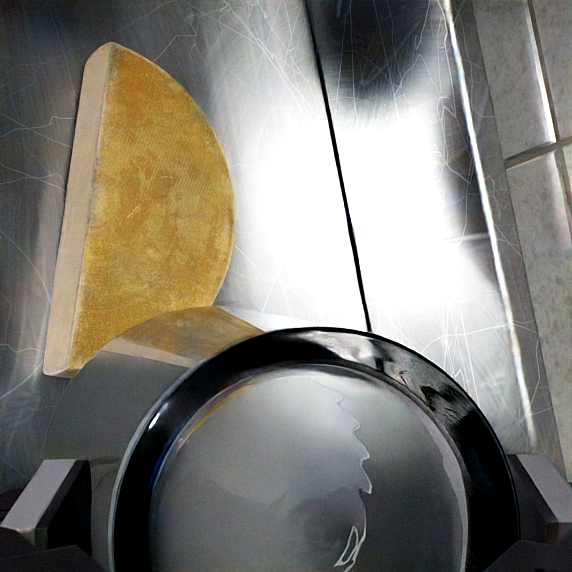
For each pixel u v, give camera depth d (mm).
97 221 510
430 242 558
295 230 593
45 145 537
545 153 531
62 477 193
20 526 171
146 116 530
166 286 523
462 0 537
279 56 606
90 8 559
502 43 544
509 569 137
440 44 538
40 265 526
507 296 521
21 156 531
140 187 523
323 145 610
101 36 559
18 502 181
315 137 608
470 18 537
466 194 533
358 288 606
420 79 551
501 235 525
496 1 544
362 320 604
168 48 576
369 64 582
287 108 603
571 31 509
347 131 602
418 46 550
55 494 184
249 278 576
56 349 509
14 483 505
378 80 577
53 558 141
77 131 540
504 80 545
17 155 530
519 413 520
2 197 523
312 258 595
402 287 578
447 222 546
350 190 605
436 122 545
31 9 545
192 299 529
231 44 593
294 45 611
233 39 594
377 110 580
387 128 575
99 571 137
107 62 526
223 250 541
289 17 613
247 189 584
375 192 588
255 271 579
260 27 603
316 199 602
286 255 588
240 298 572
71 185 532
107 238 512
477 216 529
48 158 537
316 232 599
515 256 527
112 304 509
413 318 574
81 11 556
